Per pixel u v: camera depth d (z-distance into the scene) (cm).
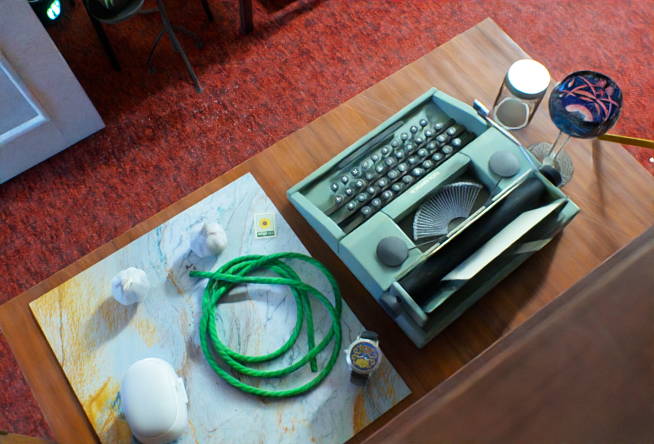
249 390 80.5
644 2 205.6
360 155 92.4
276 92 191.6
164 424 72.0
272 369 82.4
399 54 197.3
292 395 80.4
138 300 84.0
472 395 11.0
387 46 198.6
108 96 191.2
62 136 178.2
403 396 81.0
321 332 84.4
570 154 95.7
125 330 84.6
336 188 89.5
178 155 182.8
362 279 84.7
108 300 86.3
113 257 88.8
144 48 198.5
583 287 40.4
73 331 84.5
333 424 79.6
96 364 82.7
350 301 86.4
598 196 92.8
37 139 173.2
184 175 180.1
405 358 83.2
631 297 11.7
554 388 11.1
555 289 87.0
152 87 192.5
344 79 193.5
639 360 11.3
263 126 186.7
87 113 176.9
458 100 94.1
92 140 184.9
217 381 81.8
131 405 72.6
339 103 189.9
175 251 89.2
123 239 90.2
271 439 78.9
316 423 79.7
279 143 96.6
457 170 86.2
